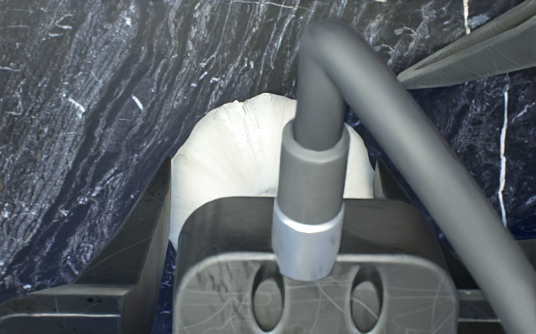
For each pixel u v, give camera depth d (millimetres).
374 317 213
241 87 492
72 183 506
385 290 210
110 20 485
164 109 495
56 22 486
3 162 504
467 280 321
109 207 509
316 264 204
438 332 213
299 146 188
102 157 502
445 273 209
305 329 212
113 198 507
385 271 208
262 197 229
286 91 492
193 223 224
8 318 288
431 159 170
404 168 172
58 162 503
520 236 508
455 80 338
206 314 210
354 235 215
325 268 206
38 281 519
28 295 291
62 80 493
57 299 291
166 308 522
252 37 486
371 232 216
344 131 191
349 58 173
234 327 211
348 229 217
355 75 173
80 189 507
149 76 491
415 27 483
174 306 209
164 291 520
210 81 492
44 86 494
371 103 172
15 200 509
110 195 507
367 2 480
